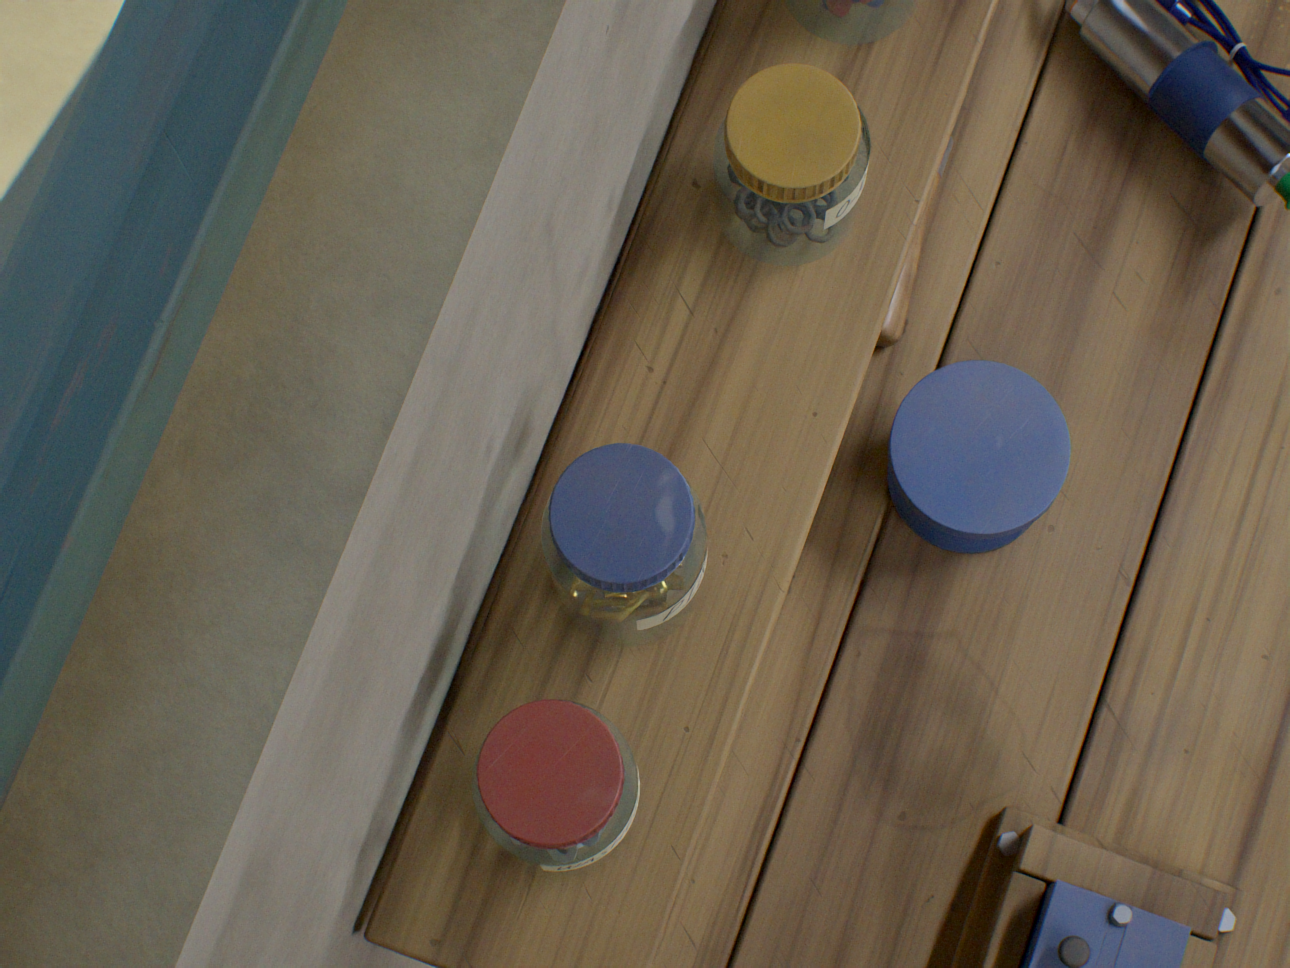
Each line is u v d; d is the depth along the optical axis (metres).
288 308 0.803
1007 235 1.532
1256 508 1.483
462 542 1.011
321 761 0.873
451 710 1.100
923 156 1.160
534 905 1.076
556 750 0.993
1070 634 1.466
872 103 1.168
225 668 0.773
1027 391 1.429
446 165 0.814
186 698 0.771
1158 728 1.450
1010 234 1.532
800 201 1.078
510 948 1.071
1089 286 1.522
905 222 1.152
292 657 0.773
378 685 0.933
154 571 0.782
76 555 0.747
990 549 1.472
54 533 0.739
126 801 0.763
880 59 1.174
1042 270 1.525
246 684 0.771
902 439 1.424
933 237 1.533
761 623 1.105
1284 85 1.552
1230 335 1.511
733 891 1.433
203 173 0.768
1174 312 1.516
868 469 1.496
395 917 1.076
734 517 1.118
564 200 0.967
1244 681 1.456
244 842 0.789
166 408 0.785
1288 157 1.458
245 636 0.775
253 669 0.773
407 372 0.796
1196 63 1.489
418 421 0.829
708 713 1.095
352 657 0.861
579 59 0.892
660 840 1.082
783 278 1.147
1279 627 1.464
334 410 0.794
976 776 1.446
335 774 0.910
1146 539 1.481
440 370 0.837
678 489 0.998
